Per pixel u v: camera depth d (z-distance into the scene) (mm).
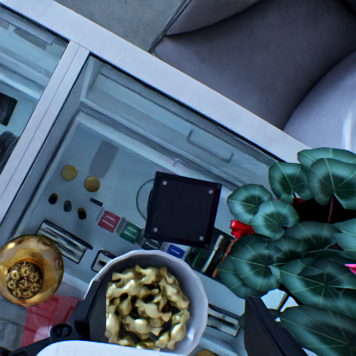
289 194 345
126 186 895
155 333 398
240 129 475
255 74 953
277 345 109
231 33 953
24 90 783
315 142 829
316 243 299
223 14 865
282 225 330
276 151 481
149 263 446
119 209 895
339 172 317
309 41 955
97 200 874
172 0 1421
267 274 318
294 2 959
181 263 409
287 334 124
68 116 686
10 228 716
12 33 1371
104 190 890
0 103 840
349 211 377
